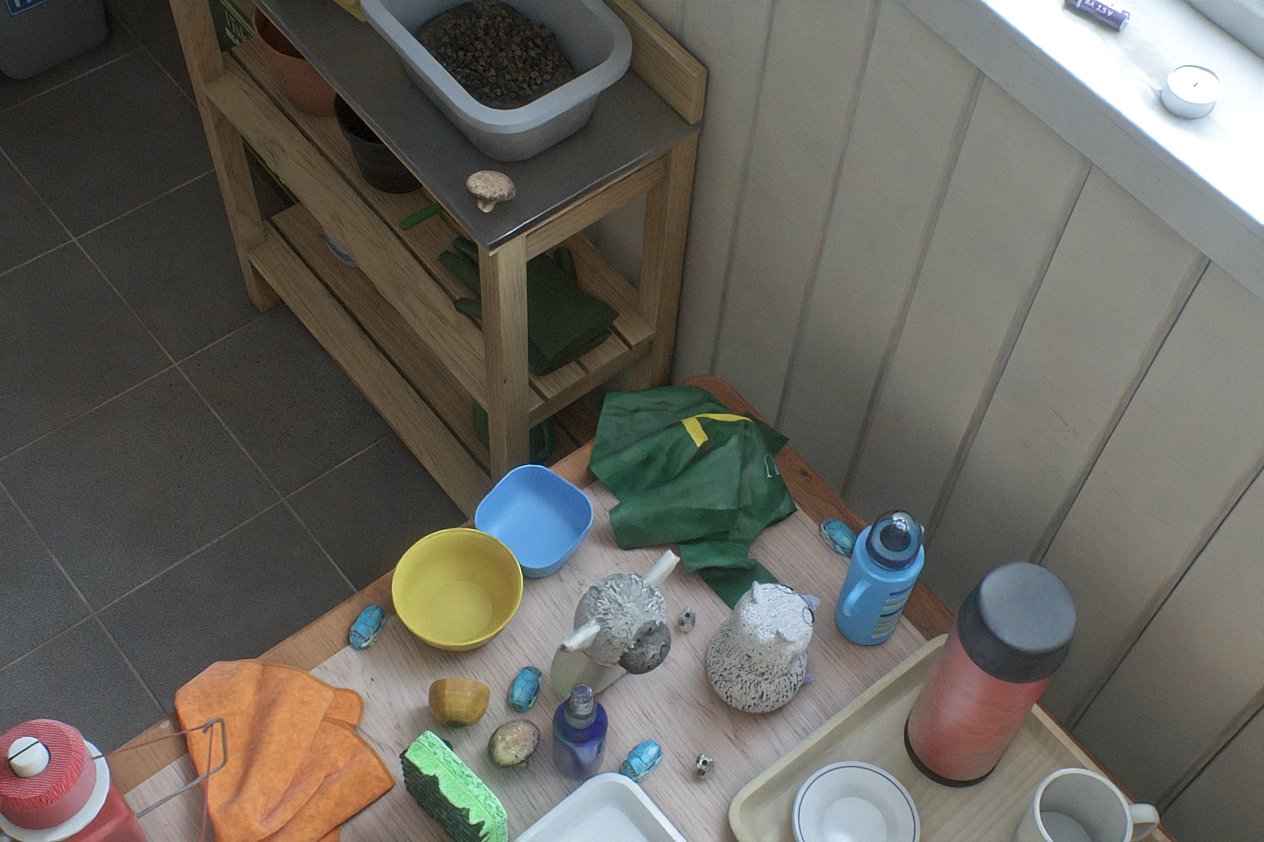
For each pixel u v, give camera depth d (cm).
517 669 153.4
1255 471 133.5
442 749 137.9
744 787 146.1
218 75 219.0
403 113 170.6
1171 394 135.9
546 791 147.3
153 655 229.8
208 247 267.5
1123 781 175.7
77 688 226.8
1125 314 135.1
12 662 228.6
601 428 166.6
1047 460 155.0
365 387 236.2
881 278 161.3
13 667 228.1
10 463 244.8
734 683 146.8
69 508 241.3
